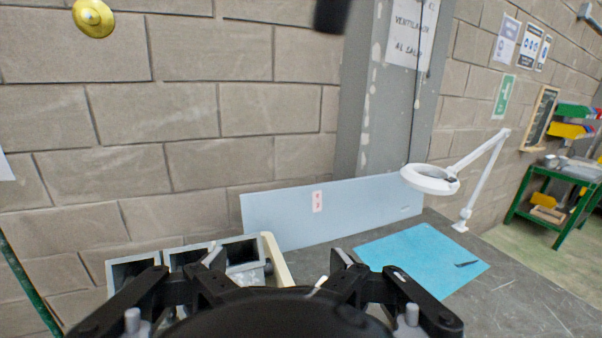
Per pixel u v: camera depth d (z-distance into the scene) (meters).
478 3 0.973
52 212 0.597
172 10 0.553
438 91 0.783
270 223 0.649
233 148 0.771
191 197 0.774
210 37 0.616
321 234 0.728
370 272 0.122
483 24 1.039
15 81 0.464
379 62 0.645
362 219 0.789
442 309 0.074
